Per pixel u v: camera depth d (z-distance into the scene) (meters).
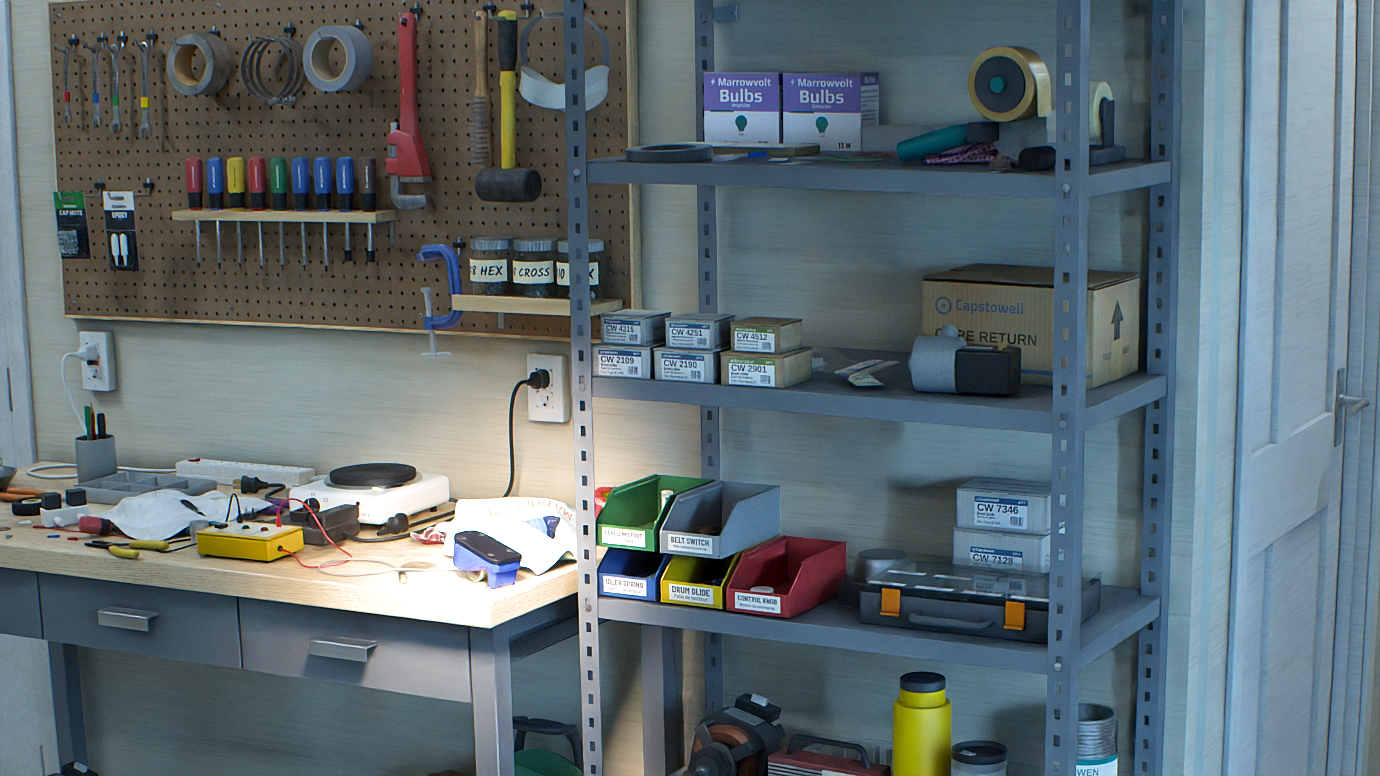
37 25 4.516
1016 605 3.449
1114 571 3.796
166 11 4.326
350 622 3.799
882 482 3.943
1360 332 4.621
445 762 4.529
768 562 3.734
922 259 3.800
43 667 4.951
